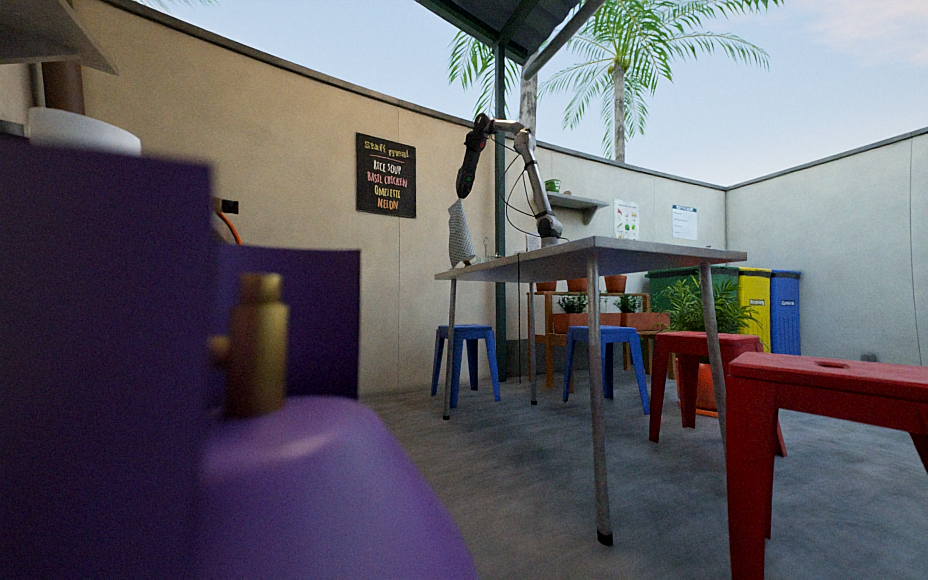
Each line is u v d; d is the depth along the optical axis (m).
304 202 2.136
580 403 2.056
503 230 2.662
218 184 1.954
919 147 3.263
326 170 2.203
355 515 0.186
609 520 0.880
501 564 0.804
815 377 0.671
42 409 0.131
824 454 1.491
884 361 3.349
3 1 1.150
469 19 2.605
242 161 2.008
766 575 0.828
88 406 0.131
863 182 3.472
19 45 1.241
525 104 5.146
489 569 0.791
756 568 0.706
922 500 1.221
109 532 0.131
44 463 0.130
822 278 3.642
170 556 0.135
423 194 2.500
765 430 0.704
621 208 3.494
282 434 0.201
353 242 2.256
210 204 0.142
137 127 1.836
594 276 0.938
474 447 1.416
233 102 2.009
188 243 0.139
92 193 0.134
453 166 2.625
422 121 2.523
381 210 2.339
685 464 1.311
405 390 2.377
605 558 0.831
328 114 2.228
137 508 0.133
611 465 1.276
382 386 2.305
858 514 1.099
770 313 3.538
